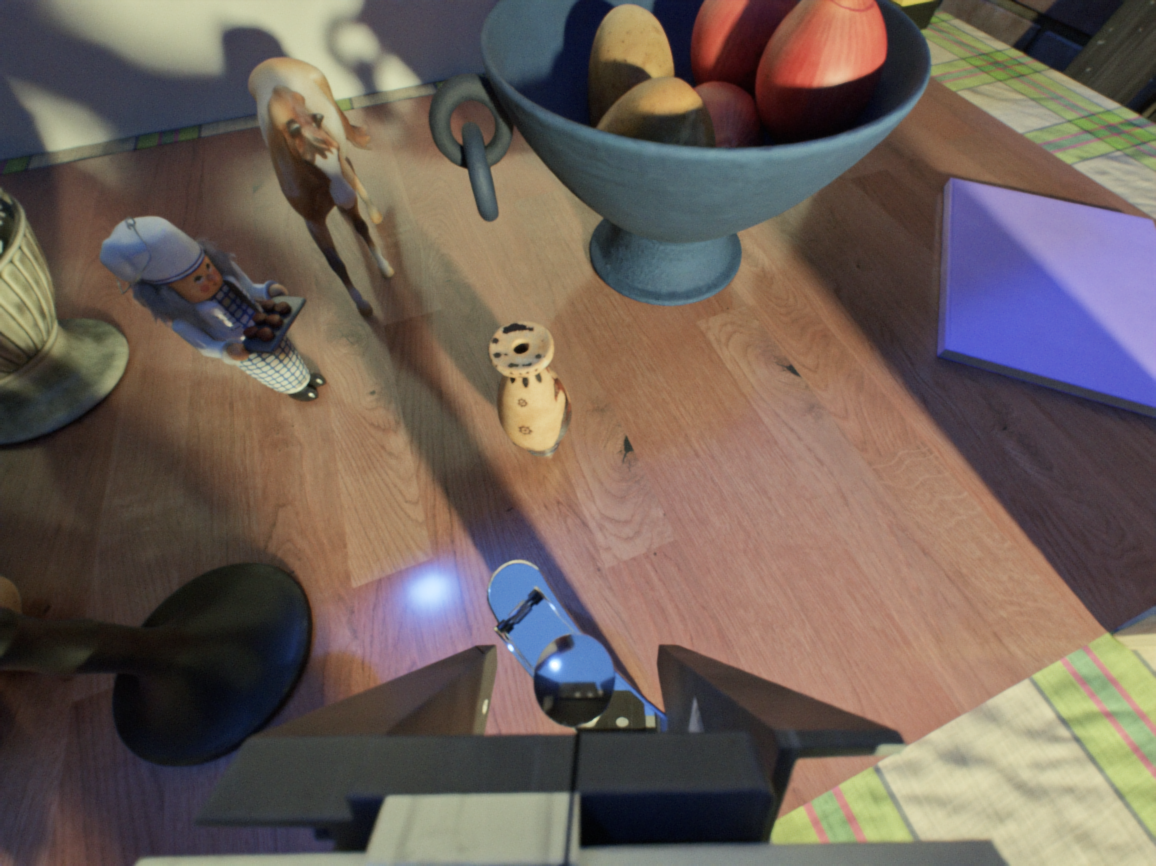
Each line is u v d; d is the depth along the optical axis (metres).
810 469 0.290
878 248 0.395
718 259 0.362
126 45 0.432
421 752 0.057
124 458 0.294
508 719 0.223
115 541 0.267
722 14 0.281
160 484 0.285
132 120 0.475
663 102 0.236
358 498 0.280
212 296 0.238
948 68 0.565
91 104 0.455
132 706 0.218
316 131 0.227
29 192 0.434
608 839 0.057
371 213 0.400
